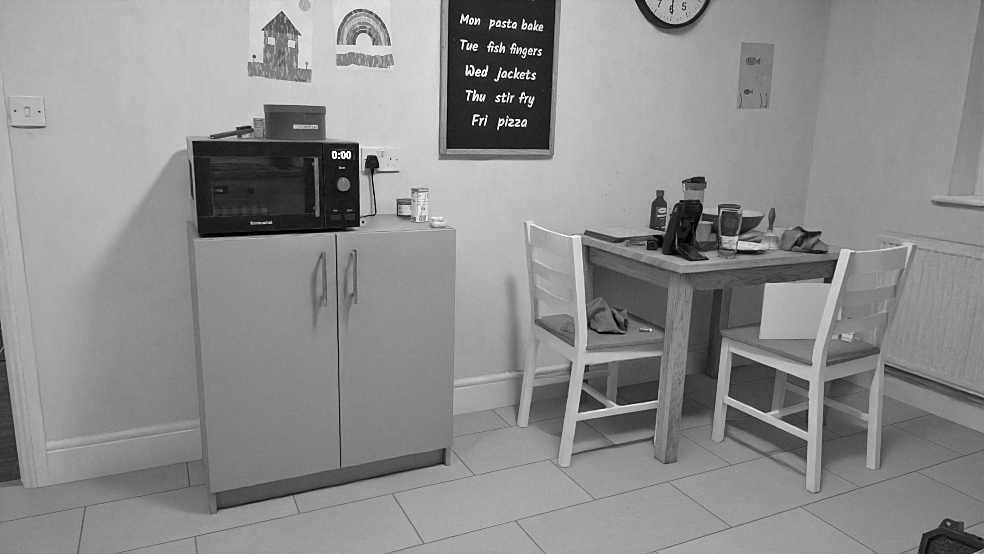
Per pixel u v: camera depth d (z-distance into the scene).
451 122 2.596
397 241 2.171
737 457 2.570
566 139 2.849
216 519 2.085
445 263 2.260
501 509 2.182
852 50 3.258
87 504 2.146
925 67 2.958
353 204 2.115
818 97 3.434
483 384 2.900
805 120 3.427
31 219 2.088
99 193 2.152
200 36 2.186
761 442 2.698
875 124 3.180
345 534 2.028
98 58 2.079
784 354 2.375
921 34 2.964
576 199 2.931
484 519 2.124
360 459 2.270
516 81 2.678
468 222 2.731
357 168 2.097
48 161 2.076
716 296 3.304
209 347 1.986
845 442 2.719
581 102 2.844
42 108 2.035
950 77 2.869
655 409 2.985
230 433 2.064
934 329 2.919
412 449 2.349
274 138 2.102
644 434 2.740
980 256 2.736
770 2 3.175
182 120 2.212
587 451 2.585
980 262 2.737
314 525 2.069
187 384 2.386
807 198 3.539
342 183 2.065
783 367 2.395
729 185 3.295
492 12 2.578
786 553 1.995
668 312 2.421
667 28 2.946
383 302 2.193
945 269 2.861
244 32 2.239
